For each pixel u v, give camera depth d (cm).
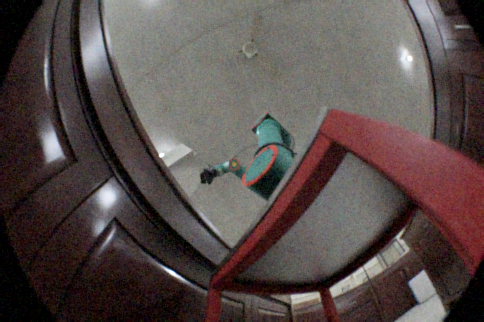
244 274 25.1
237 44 191.6
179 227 29.2
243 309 31.7
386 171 5.3
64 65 8.6
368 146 7.1
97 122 17.9
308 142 14.7
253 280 26.8
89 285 5.3
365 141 7.4
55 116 8.6
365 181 16.2
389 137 5.6
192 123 239.0
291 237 19.7
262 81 215.4
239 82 215.7
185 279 23.5
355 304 84.1
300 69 206.7
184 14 162.6
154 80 206.3
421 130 237.9
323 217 18.3
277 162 29.0
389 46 166.8
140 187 23.9
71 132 12.1
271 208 16.8
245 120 239.0
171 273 21.3
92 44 14.3
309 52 194.6
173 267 22.6
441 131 23.6
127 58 182.9
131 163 23.7
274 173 28.5
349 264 27.7
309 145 14.3
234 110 232.6
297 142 253.9
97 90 17.6
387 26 145.3
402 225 19.4
